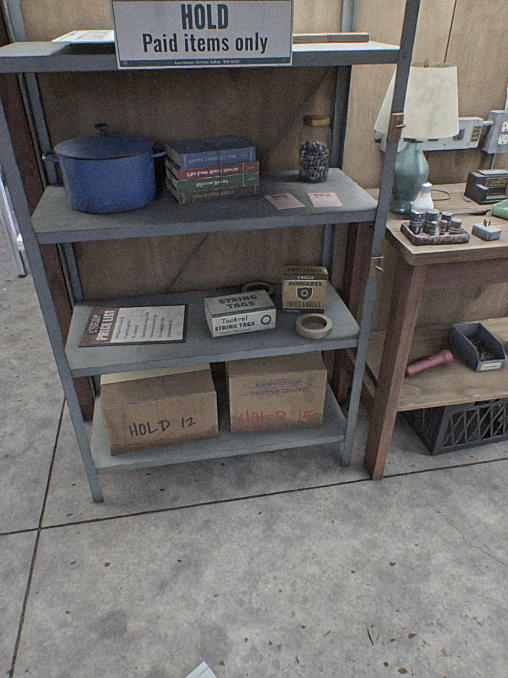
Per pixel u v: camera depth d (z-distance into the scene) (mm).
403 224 1356
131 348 1475
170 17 983
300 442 1719
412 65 1391
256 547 1558
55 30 1297
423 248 1285
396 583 1461
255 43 1033
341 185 1460
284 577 1477
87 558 1528
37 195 1527
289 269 1592
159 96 1424
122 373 1682
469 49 1503
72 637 1339
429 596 1429
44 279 1231
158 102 1432
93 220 1233
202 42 1015
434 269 1330
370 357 1843
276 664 1284
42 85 1358
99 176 1209
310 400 1699
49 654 1305
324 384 1667
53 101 1384
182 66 1033
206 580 1470
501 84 1577
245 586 1454
